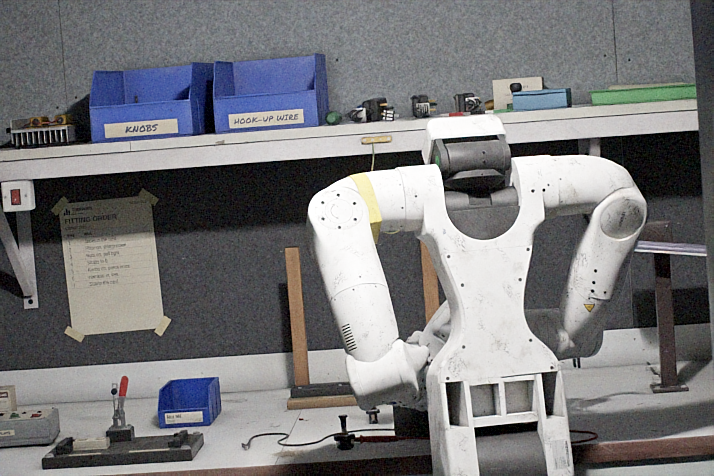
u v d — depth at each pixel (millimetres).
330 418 3892
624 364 4292
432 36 4260
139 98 4287
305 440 3665
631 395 3888
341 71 4276
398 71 4270
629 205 3104
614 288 3166
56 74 4308
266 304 4326
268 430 3806
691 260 4271
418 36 4262
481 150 3080
